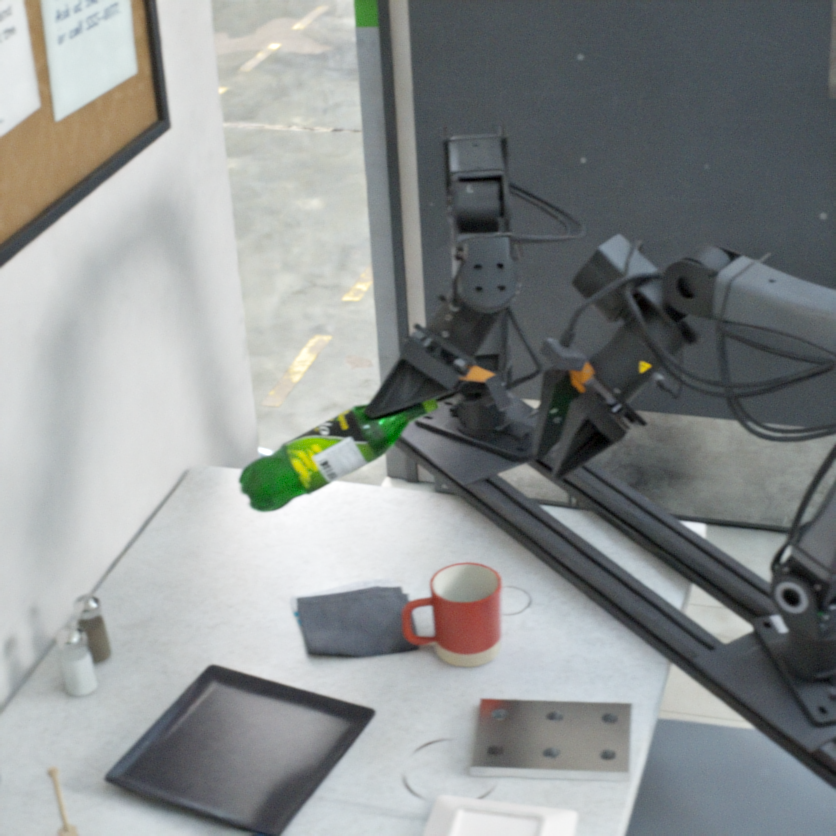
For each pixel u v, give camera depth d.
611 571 1.940
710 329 3.169
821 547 1.633
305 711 1.785
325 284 4.532
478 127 3.105
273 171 5.335
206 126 2.233
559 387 1.692
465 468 2.150
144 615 1.970
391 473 3.614
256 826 1.620
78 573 1.996
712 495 3.348
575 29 2.954
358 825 1.634
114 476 2.069
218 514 2.165
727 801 2.020
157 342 2.154
